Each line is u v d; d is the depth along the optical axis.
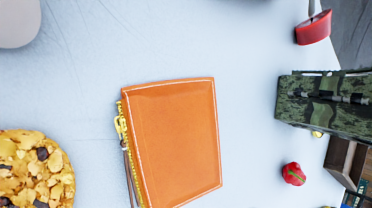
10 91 0.084
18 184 0.091
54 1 0.083
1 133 0.081
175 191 0.179
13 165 0.086
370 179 3.190
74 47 0.093
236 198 0.247
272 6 0.172
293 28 0.205
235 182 0.235
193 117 0.163
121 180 0.151
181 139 0.164
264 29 0.177
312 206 0.442
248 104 0.205
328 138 0.388
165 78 0.140
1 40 0.071
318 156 0.375
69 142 0.116
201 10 0.130
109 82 0.116
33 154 0.092
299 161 0.323
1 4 0.059
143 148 0.146
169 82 0.142
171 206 0.186
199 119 0.167
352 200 3.500
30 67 0.085
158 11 0.112
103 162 0.137
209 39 0.146
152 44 0.121
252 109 0.211
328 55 0.285
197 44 0.142
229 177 0.226
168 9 0.116
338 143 0.378
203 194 0.207
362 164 0.579
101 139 0.130
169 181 0.171
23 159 0.089
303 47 0.231
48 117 0.100
